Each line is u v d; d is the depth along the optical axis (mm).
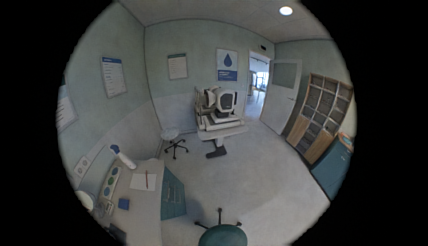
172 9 365
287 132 1415
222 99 688
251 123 2162
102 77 244
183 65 1152
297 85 853
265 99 1961
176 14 496
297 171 622
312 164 522
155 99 1340
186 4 322
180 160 1220
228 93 670
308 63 477
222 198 666
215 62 1236
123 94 573
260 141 1485
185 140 1679
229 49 1127
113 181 191
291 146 1132
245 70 1400
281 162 914
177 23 683
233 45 1085
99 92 248
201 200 656
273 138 1492
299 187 384
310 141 723
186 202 621
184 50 1019
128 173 304
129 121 681
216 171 1035
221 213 490
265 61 3442
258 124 2088
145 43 737
